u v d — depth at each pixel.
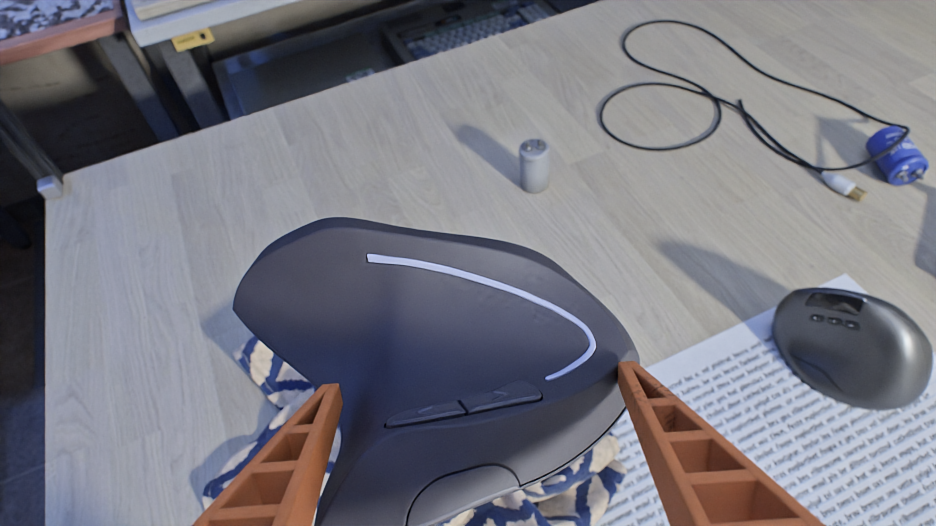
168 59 0.985
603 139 0.679
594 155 0.664
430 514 0.140
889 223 0.573
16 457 1.313
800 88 0.704
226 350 0.542
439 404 0.147
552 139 0.686
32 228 1.761
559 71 0.766
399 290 0.168
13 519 1.229
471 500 0.142
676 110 0.700
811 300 0.454
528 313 0.168
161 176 0.699
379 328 0.169
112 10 1.040
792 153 0.634
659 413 0.141
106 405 0.517
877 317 0.436
